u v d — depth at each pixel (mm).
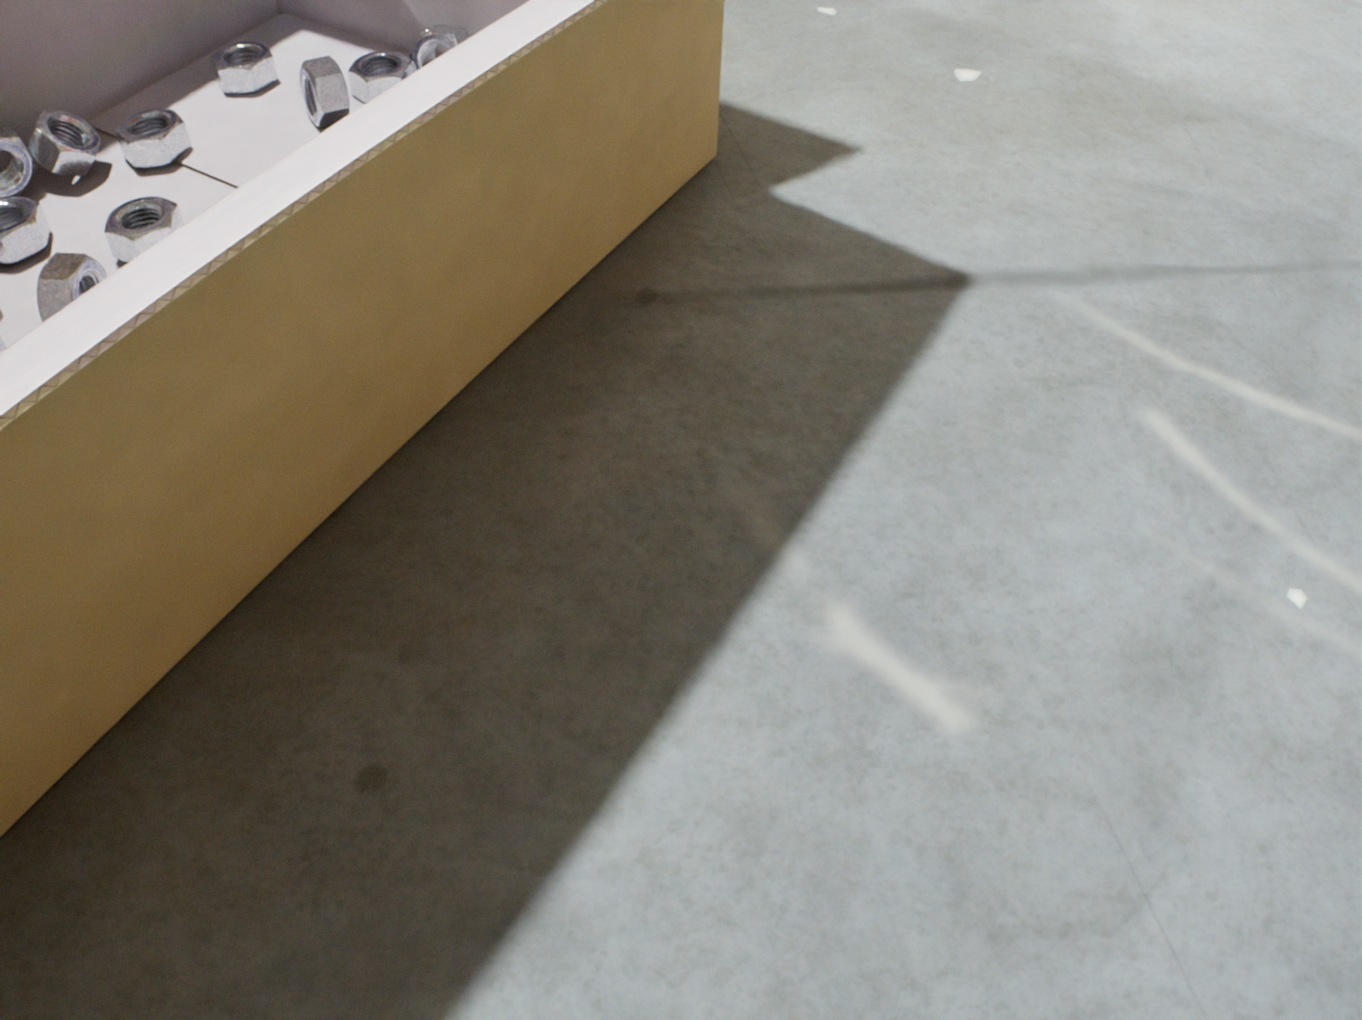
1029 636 297
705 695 284
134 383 234
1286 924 245
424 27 479
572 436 342
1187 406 358
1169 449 345
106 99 459
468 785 265
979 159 451
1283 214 436
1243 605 305
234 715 276
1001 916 246
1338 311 395
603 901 248
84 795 259
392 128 183
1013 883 252
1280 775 270
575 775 268
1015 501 329
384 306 300
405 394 326
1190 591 308
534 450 338
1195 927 244
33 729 246
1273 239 423
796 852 256
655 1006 232
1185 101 493
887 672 289
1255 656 294
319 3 503
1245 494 333
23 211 390
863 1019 231
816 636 296
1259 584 310
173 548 265
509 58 193
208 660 286
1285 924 245
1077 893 250
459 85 190
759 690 285
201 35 487
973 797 266
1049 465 339
